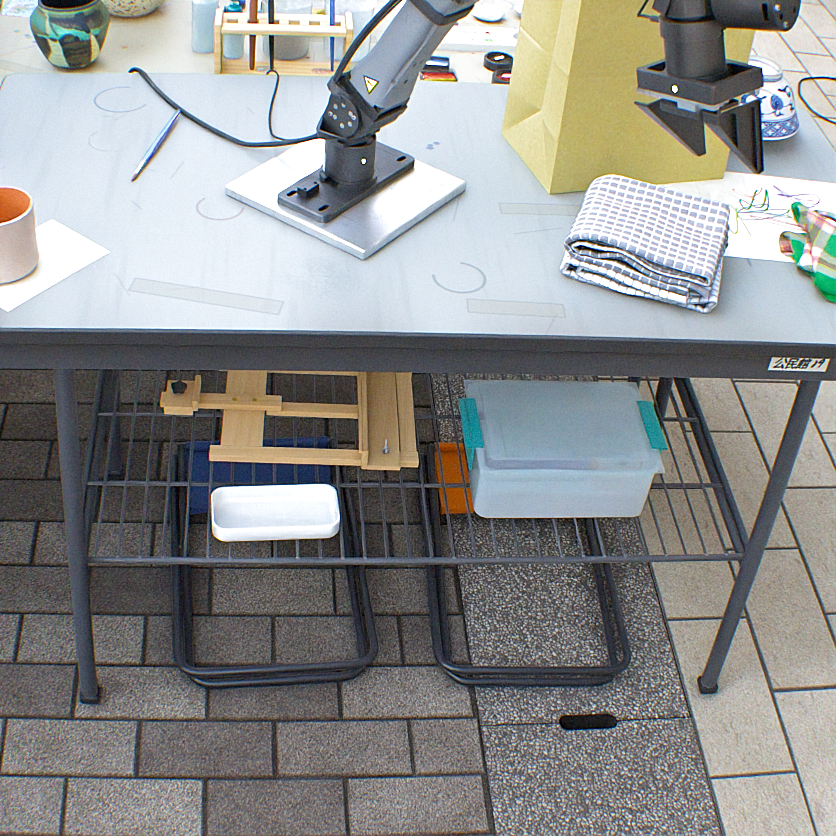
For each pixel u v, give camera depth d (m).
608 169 1.531
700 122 1.175
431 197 1.468
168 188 1.457
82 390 2.275
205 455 2.142
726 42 1.462
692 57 1.062
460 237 1.434
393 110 1.387
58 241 1.355
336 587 1.987
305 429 2.256
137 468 2.139
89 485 1.699
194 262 1.348
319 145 1.537
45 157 1.489
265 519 1.672
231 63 1.786
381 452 1.767
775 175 1.633
